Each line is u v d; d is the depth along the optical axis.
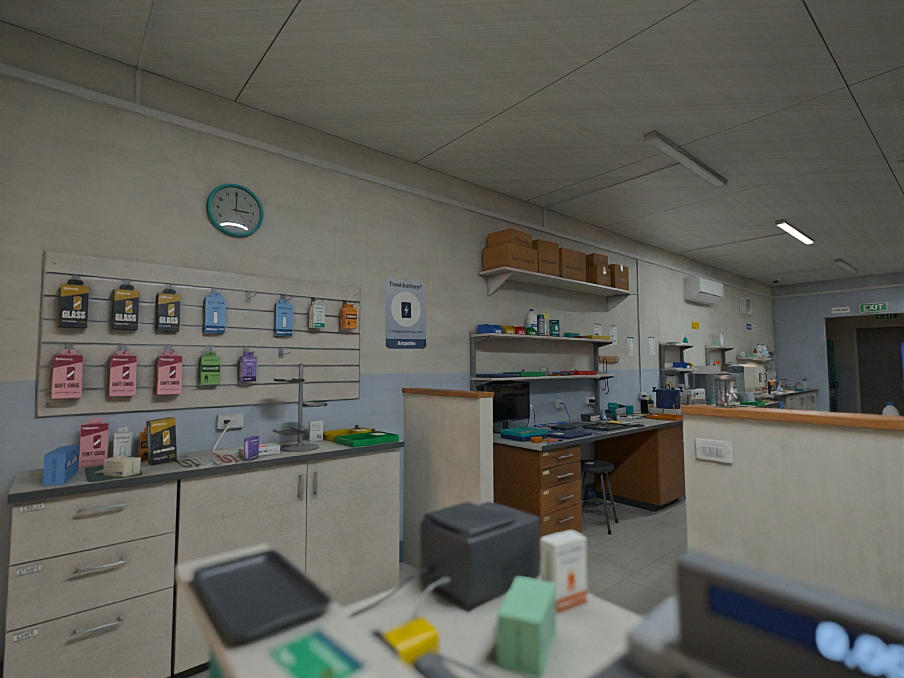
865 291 7.577
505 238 3.512
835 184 3.700
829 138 2.943
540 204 4.136
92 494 1.699
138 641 1.765
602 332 4.761
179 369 2.184
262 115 2.596
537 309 4.093
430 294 3.314
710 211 4.343
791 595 0.362
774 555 1.479
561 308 4.324
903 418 1.292
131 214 2.171
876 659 0.322
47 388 1.932
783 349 8.411
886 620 0.323
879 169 3.417
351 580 2.350
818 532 1.396
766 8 1.864
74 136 2.048
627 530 3.602
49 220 1.979
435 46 2.077
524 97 2.477
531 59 2.168
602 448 4.449
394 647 0.552
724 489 1.597
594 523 3.762
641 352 5.271
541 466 2.986
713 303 6.484
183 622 1.864
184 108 2.340
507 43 2.060
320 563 2.249
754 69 2.250
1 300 1.869
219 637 0.453
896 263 6.649
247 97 2.467
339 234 2.869
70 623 1.641
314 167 2.783
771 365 8.131
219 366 2.316
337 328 2.806
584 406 4.484
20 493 1.553
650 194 3.903
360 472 2.415
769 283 8.268
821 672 0.345
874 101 2.529
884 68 2.248
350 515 2.365
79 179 2.052
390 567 2.503
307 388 2.664
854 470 1.338
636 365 5.181
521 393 3.670
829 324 9.804
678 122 2.740
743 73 2.280
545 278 3.798
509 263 3.435
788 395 6.821
